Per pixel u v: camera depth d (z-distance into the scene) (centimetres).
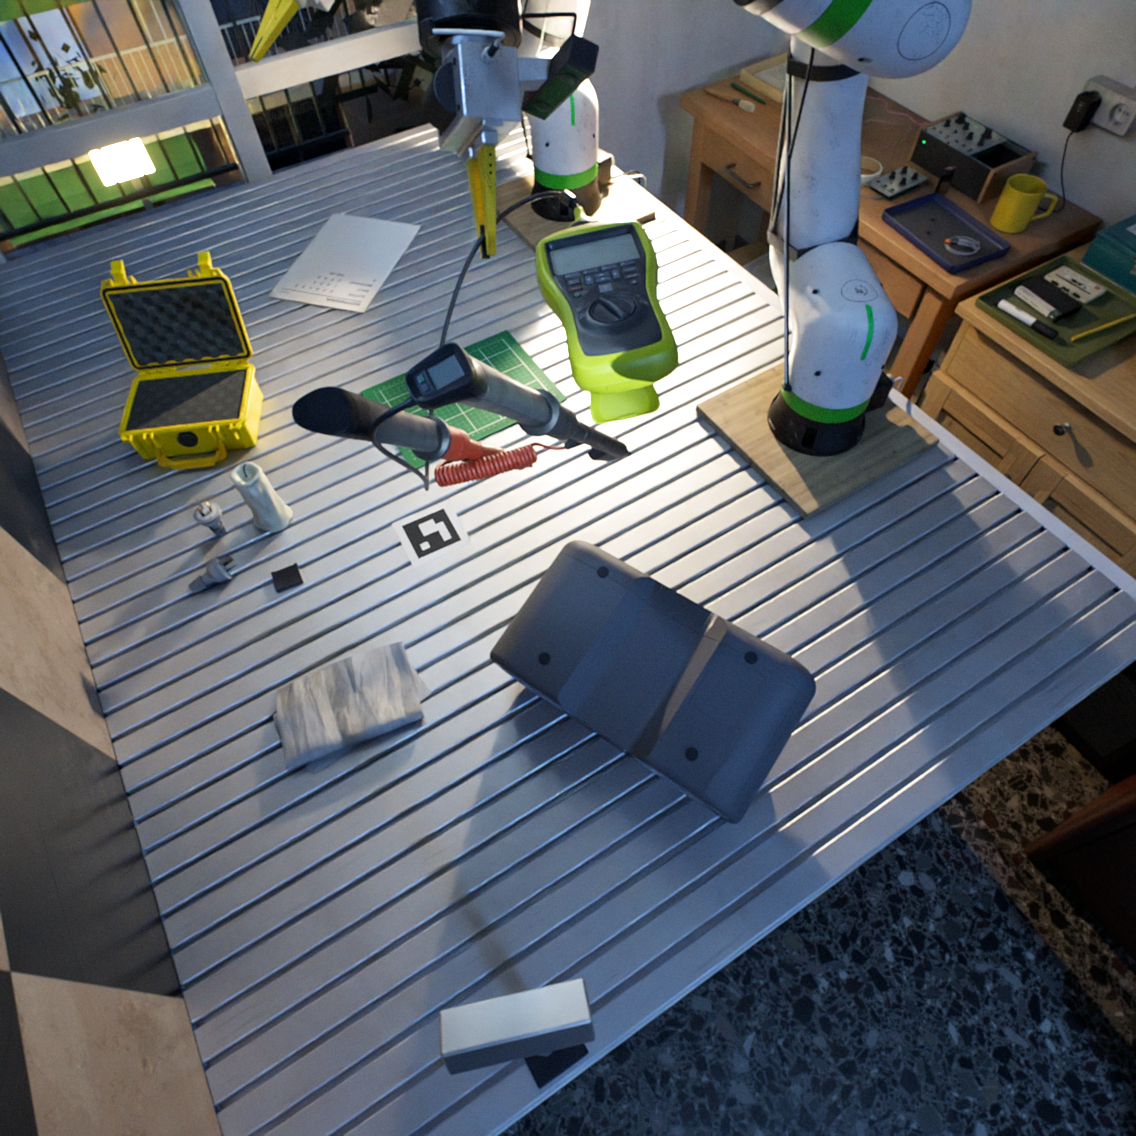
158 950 82.6
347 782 95.2
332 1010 81.3
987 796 173.0
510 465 75.0
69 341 145.1
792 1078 144.8
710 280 148.6
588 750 96.4
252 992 83.6
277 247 159.9
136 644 107.8
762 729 81.5
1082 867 155.2
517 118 71.1
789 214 103.5
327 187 173.1
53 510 121.7
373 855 90.1
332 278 152.7
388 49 186.4
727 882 87.1
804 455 120.5
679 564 111.7
